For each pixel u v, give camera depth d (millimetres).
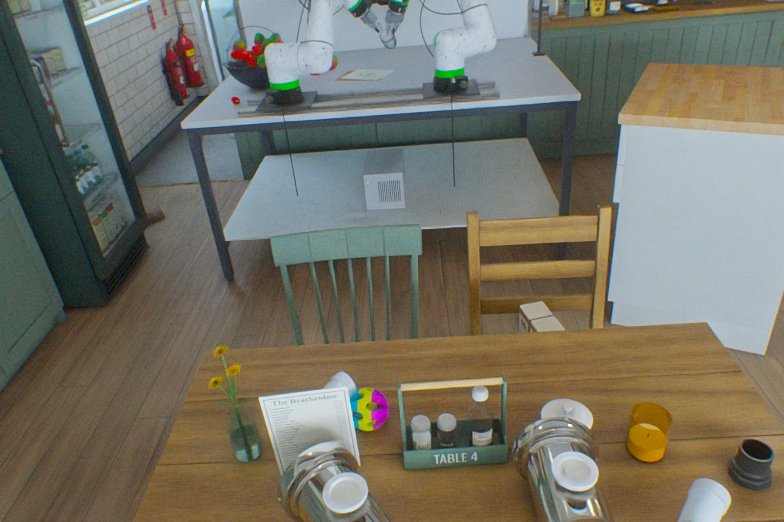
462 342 1424
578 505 869
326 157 4021
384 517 892
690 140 2128
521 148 3879
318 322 2818
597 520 855
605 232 1662
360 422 1166
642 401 1218
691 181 2194
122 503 2022
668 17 3806
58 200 2761
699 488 931
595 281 1725
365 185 3202
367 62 3503
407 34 3769
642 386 1254
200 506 1085
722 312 2382
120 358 2703
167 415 2366
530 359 1354
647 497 1028
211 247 3548
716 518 902
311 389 1326
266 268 3286
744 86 2354
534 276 1735
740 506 999
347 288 3049
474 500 1050
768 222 2142
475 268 1726
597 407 1214
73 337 2872
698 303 2410
